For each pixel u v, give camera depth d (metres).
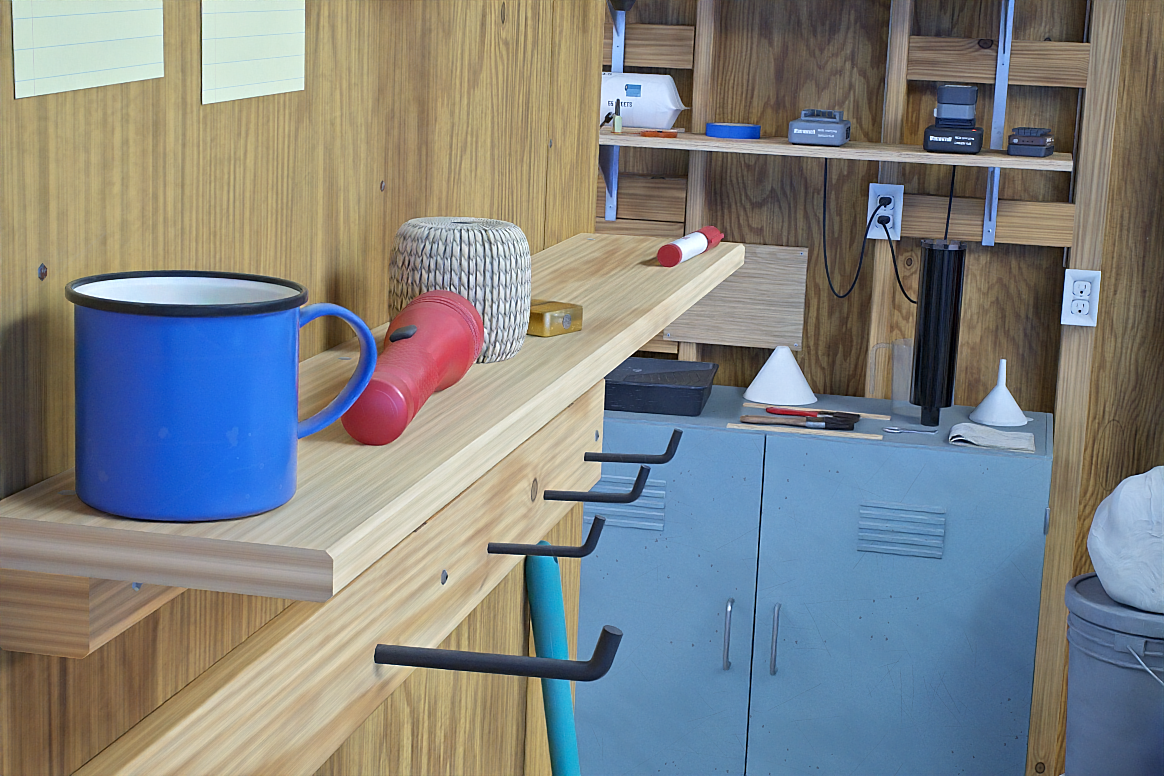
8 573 0.749
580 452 1.659
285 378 0.738
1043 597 4.276
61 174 0.777
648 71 4.354
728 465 3.903
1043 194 4.214
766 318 4.288
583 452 1.670
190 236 0.900
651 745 4.043
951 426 4.015
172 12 0.863
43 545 0.721
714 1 4.210
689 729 4.019
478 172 1.355
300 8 1.006
